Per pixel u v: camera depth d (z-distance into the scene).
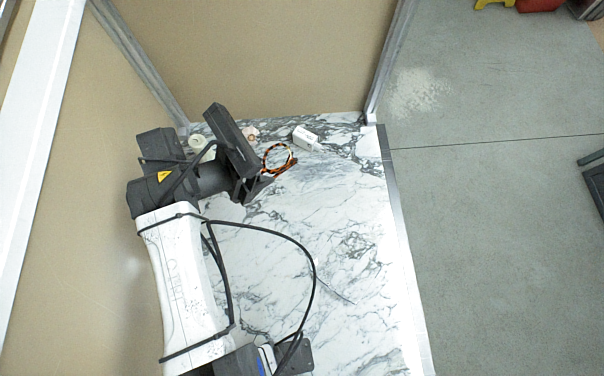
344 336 0.718
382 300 0.746
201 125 0.928
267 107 0.886
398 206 0.834
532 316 1.391
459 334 1.368
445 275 1.458
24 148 0.230
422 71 1.890
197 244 0.374
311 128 0.920
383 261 0.779
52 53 0.263
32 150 0.230
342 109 0.926
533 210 1.568
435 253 1.496
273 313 0.738
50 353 0.394
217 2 0.566
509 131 1.734
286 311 0.739
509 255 1.489
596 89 1.831
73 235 0.450
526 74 1.876
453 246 1.507
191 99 0.825
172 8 0.570
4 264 0.201
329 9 0.598
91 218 0.492
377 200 0.837
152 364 0.650
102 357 0.493
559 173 1.640
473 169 1.653
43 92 0.248
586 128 1.737
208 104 0.851
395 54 0.686
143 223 0.354
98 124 0.529
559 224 1.541
